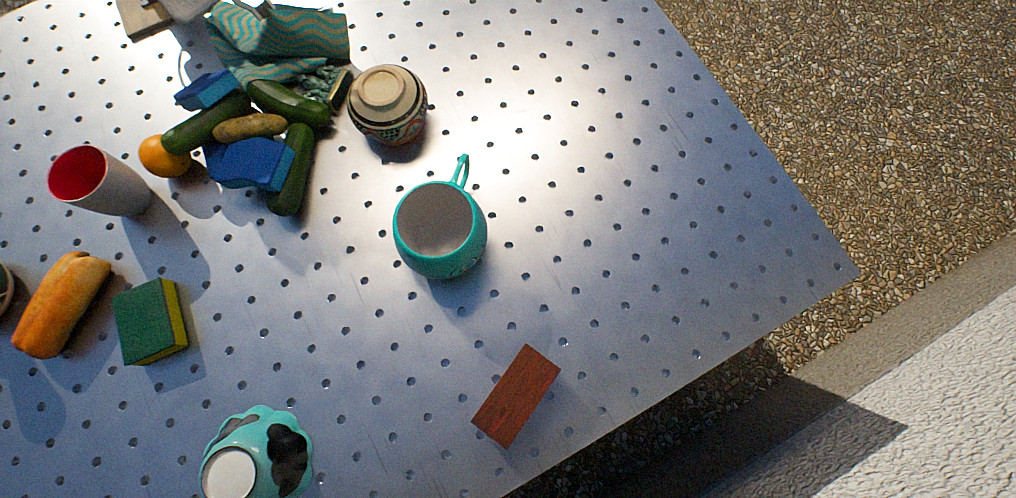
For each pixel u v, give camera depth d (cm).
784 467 89.4
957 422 73.0
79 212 68.3
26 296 64.6
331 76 72.2
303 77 72.2
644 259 67.0
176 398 61.0
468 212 63.1
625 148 72.0
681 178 70.6
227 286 65.4
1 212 68.2
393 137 66.4
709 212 69.1
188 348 62.9
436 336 63.7
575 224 68.4
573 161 71.3
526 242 67.6
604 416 60.9
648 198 69.7
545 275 66.2
